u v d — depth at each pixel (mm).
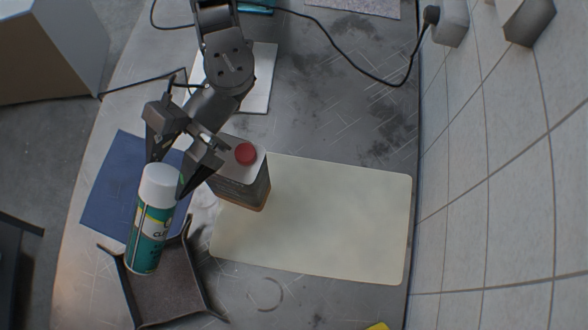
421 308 621
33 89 1677
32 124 1789
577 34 269
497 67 464
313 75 862
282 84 852
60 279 672
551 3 308
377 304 683
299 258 711
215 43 421
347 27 918
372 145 803
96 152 783
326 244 721
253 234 725
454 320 470
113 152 783
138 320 639
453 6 585
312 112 828
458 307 470
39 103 1839
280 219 738
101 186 754
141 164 773
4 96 1690
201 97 490
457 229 541
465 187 539
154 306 667
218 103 492
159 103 440
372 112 831
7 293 1253
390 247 721
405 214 745
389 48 898
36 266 1502
